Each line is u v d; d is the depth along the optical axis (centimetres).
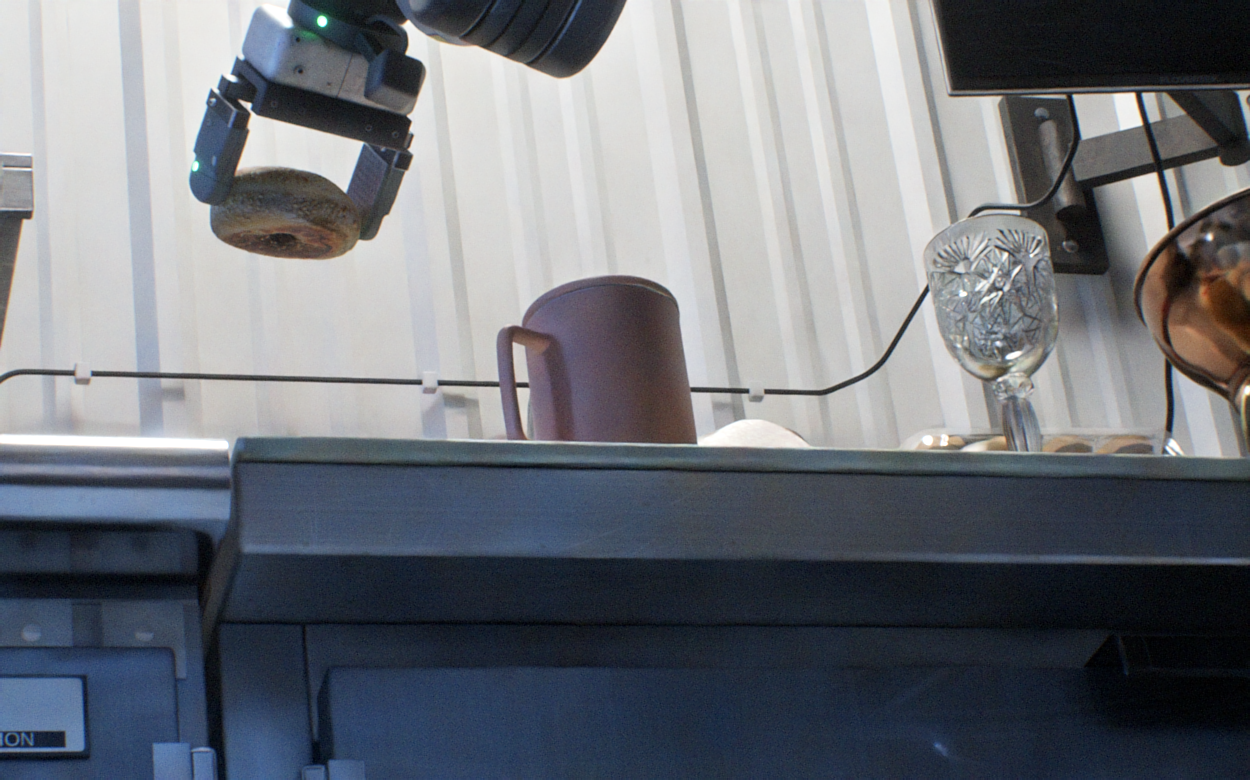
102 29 279.5
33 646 156.2
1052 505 173.8
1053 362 286.5
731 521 168.3
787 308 282.4
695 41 295.1
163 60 277.5
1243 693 174.2
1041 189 292.3
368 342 270.4
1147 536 174.4
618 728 163.9
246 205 188.0
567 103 287.7
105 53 278.3
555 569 166.1
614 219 282.9
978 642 177.4
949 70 259.5
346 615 167.8
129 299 266.7
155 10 279.9
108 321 265.2
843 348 282.1
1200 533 175.3
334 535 162.1
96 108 275.3
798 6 299.8
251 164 275.9
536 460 167.0
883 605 174.3
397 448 165.1
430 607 168.2
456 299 273.0
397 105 180.7
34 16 278.3
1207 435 285.8
